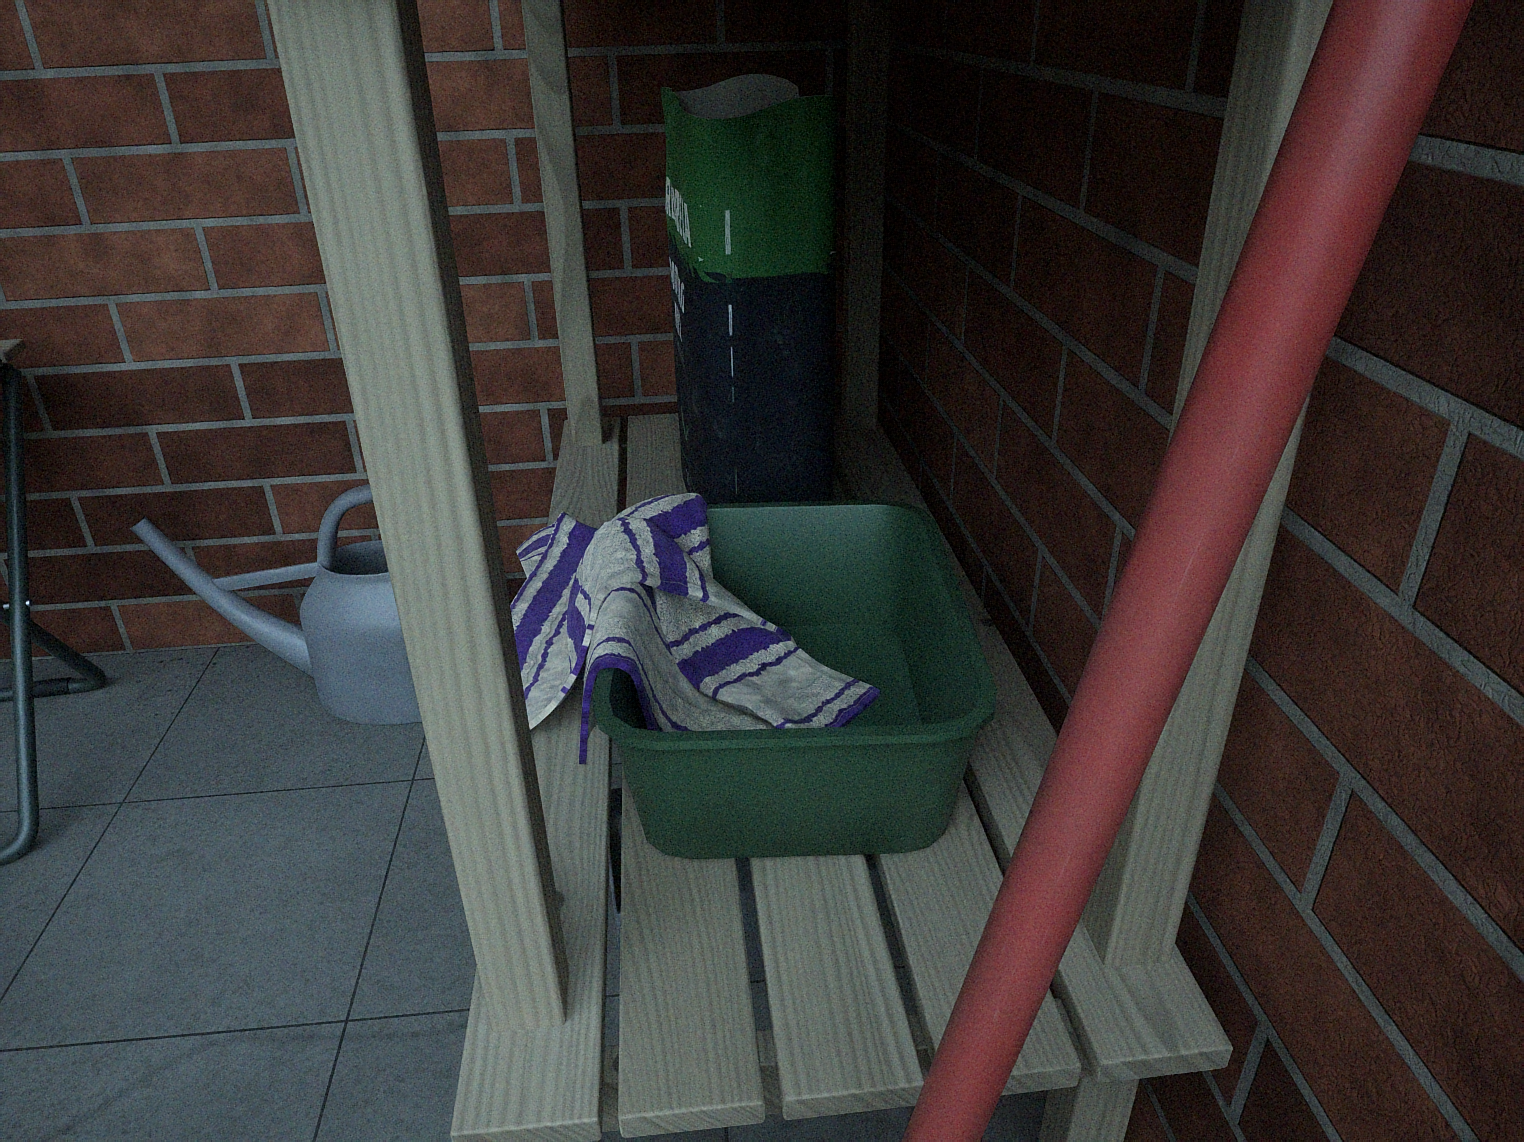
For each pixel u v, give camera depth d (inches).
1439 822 14.17
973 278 33.53
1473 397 13.06
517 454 49.52
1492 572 12.95
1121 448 23.49
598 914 21.61
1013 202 29.32
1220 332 8.54
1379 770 15.37
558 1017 19.16
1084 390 25.33
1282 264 8.01
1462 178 12.96
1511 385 12.44
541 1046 18.89
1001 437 31.87
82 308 44.22
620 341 47.44
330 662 45.45
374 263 12.45
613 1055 19.43
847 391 44.16
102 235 42.92
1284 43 12.47
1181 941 22.10
